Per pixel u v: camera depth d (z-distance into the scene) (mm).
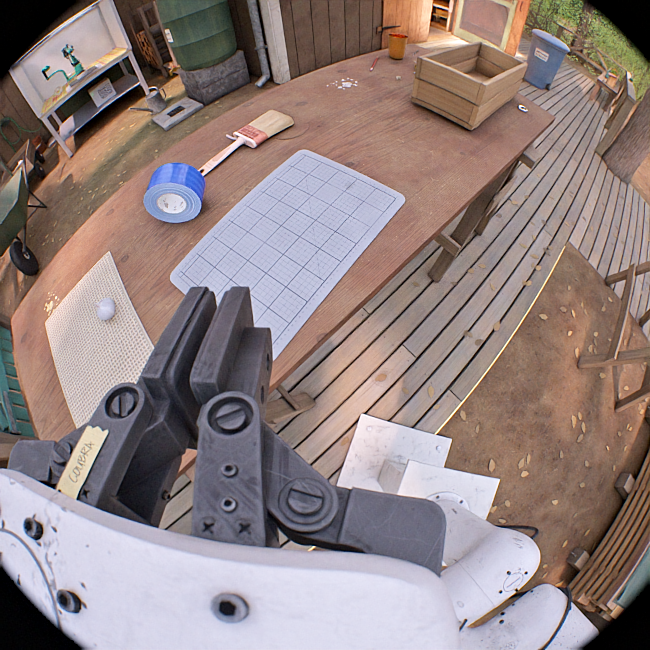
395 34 798
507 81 610
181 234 608
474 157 661
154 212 570
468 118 651
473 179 633
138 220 636
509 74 579
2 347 1184
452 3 2254
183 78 1869
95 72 1547
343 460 1153
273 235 588
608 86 1868
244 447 50
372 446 1156
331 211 602
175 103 2078
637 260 1416
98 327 541
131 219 640
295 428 1204
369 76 819
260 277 558
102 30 1510
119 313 549
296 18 1528
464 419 1179
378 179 633
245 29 1651
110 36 1680
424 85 651
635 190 1684
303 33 1707
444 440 1146
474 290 1374
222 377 64
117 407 53
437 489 526
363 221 591
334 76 823
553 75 1939
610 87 1871
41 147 2282
